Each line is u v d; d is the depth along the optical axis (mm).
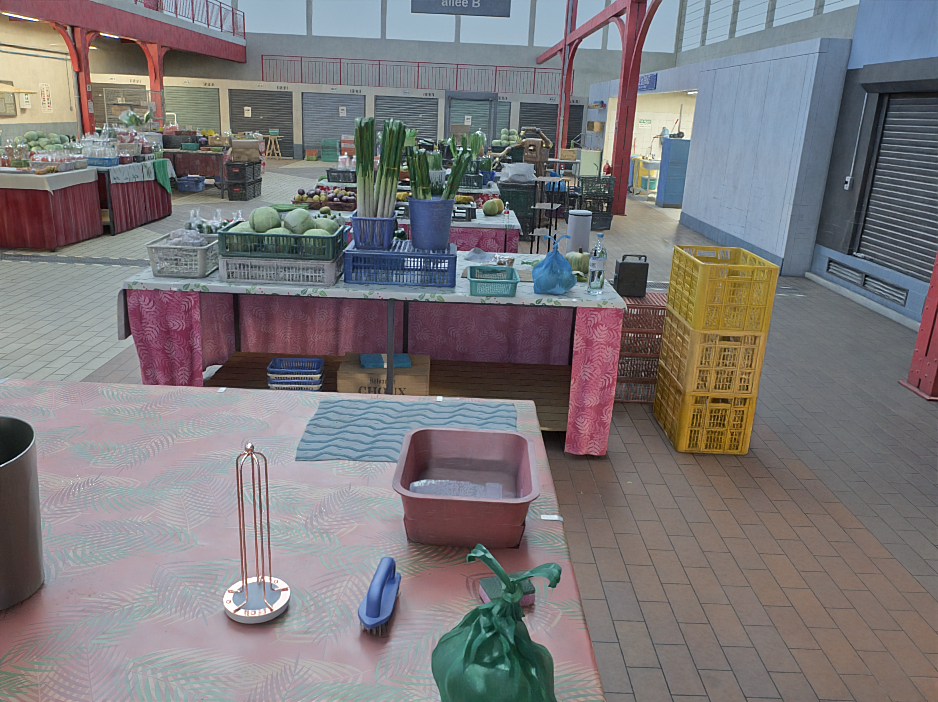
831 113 8867
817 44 8696
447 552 1604
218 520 1684
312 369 4365
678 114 21316
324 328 5235
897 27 7722
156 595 1421
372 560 1563
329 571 1519
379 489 1854
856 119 8459
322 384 4289
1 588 1341
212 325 5134
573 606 1446
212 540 1607
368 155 3868
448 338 5257
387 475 1927
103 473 1868
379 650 1305
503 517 1582
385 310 5183
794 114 9237
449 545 1625
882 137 8086
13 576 1351
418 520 1597
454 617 1399
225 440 2081
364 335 5246
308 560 1552
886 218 7931
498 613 1137
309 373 4365
